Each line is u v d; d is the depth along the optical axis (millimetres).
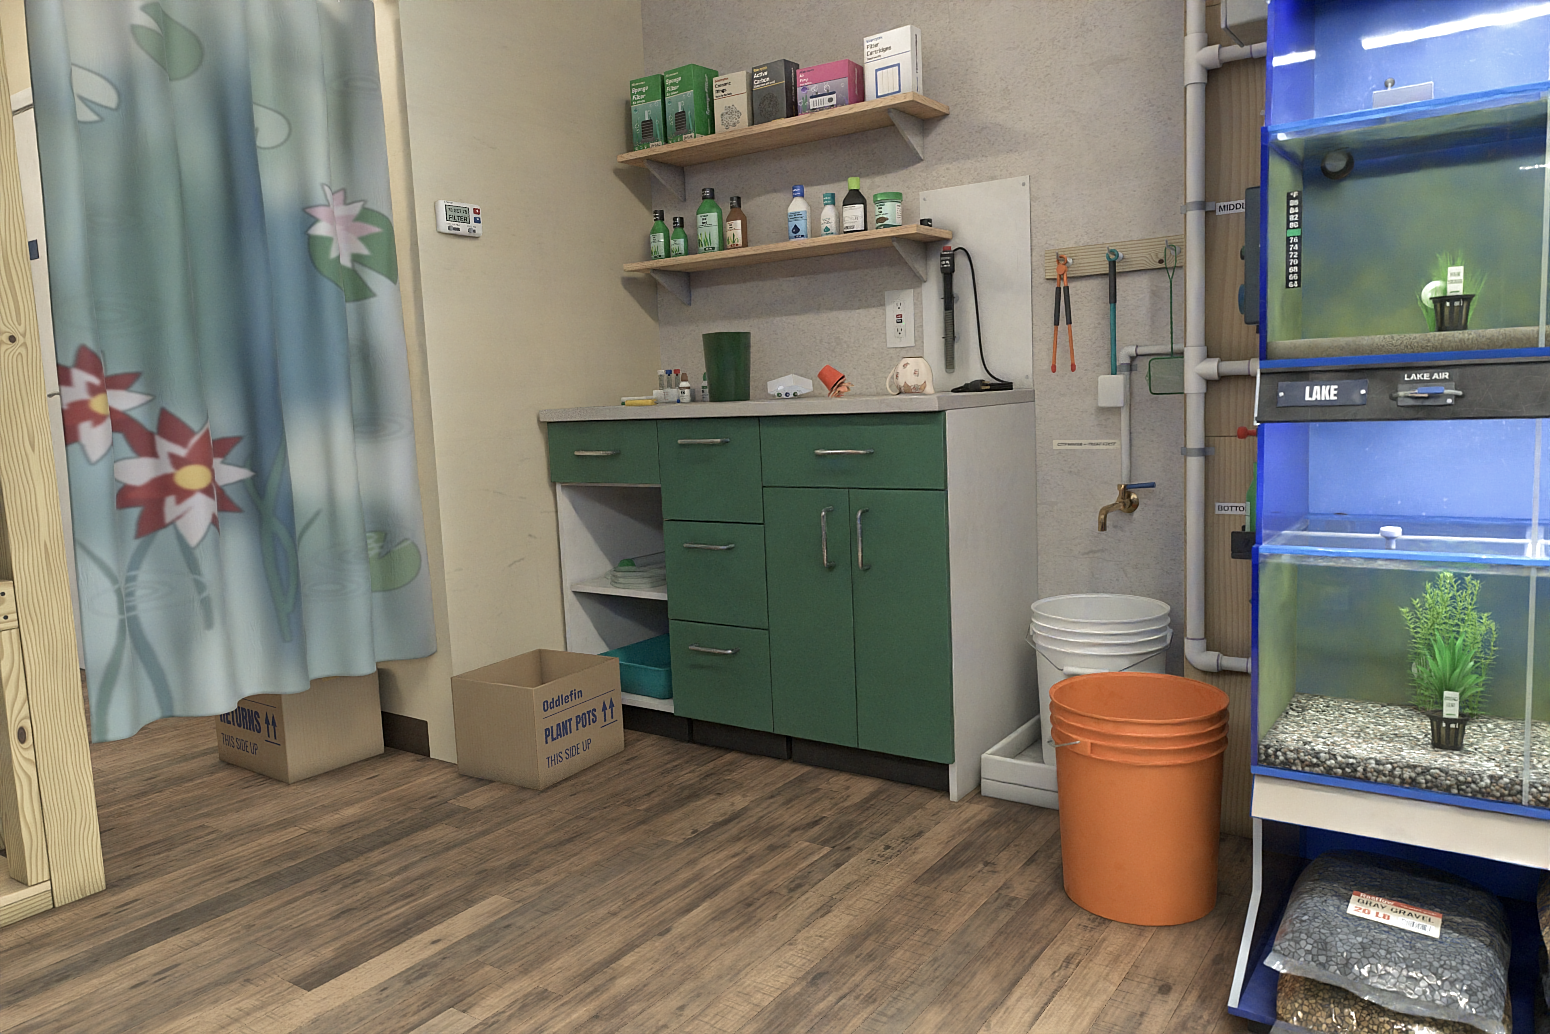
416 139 2650
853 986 1697
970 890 1998
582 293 3123
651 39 3280
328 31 2540
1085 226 2602
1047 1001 1634
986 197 2729
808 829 2304
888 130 2868
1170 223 2491
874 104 2660
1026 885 2007
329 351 2499
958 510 2379
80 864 2129
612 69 3196
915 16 2786
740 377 3141
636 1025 1619
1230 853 2102
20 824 2045
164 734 3199
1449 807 1469
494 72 2840
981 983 1690
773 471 2572
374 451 2662
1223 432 2101
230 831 2438
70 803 2111
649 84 3108
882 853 2171
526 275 2949
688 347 3340
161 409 2219
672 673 2834
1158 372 2447
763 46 3057
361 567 2574
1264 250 1544
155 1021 1689
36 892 2069
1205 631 2165
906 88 2693
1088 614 2619
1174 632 2597
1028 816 2321
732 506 2655
